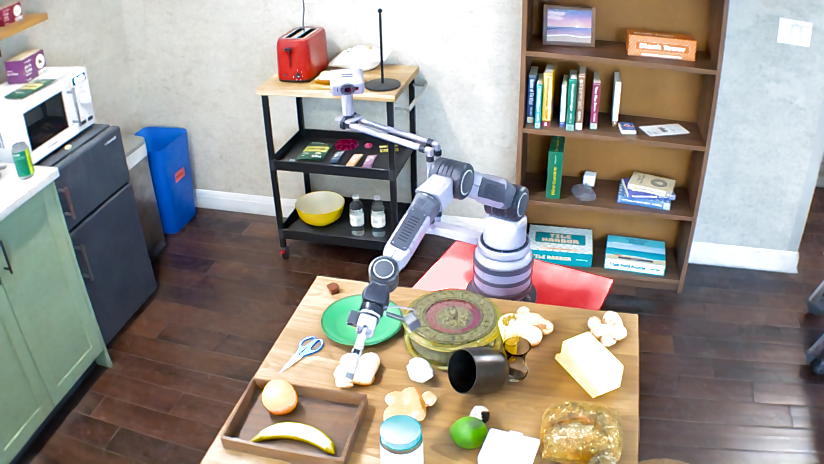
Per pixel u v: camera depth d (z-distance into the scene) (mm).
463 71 3040
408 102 3179
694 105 2818
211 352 2700
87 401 2414
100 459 2159
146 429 2306
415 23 2981
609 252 3069
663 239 3171
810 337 2637
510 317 1675
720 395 2393
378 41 3064
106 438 2251
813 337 2634
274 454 1278
